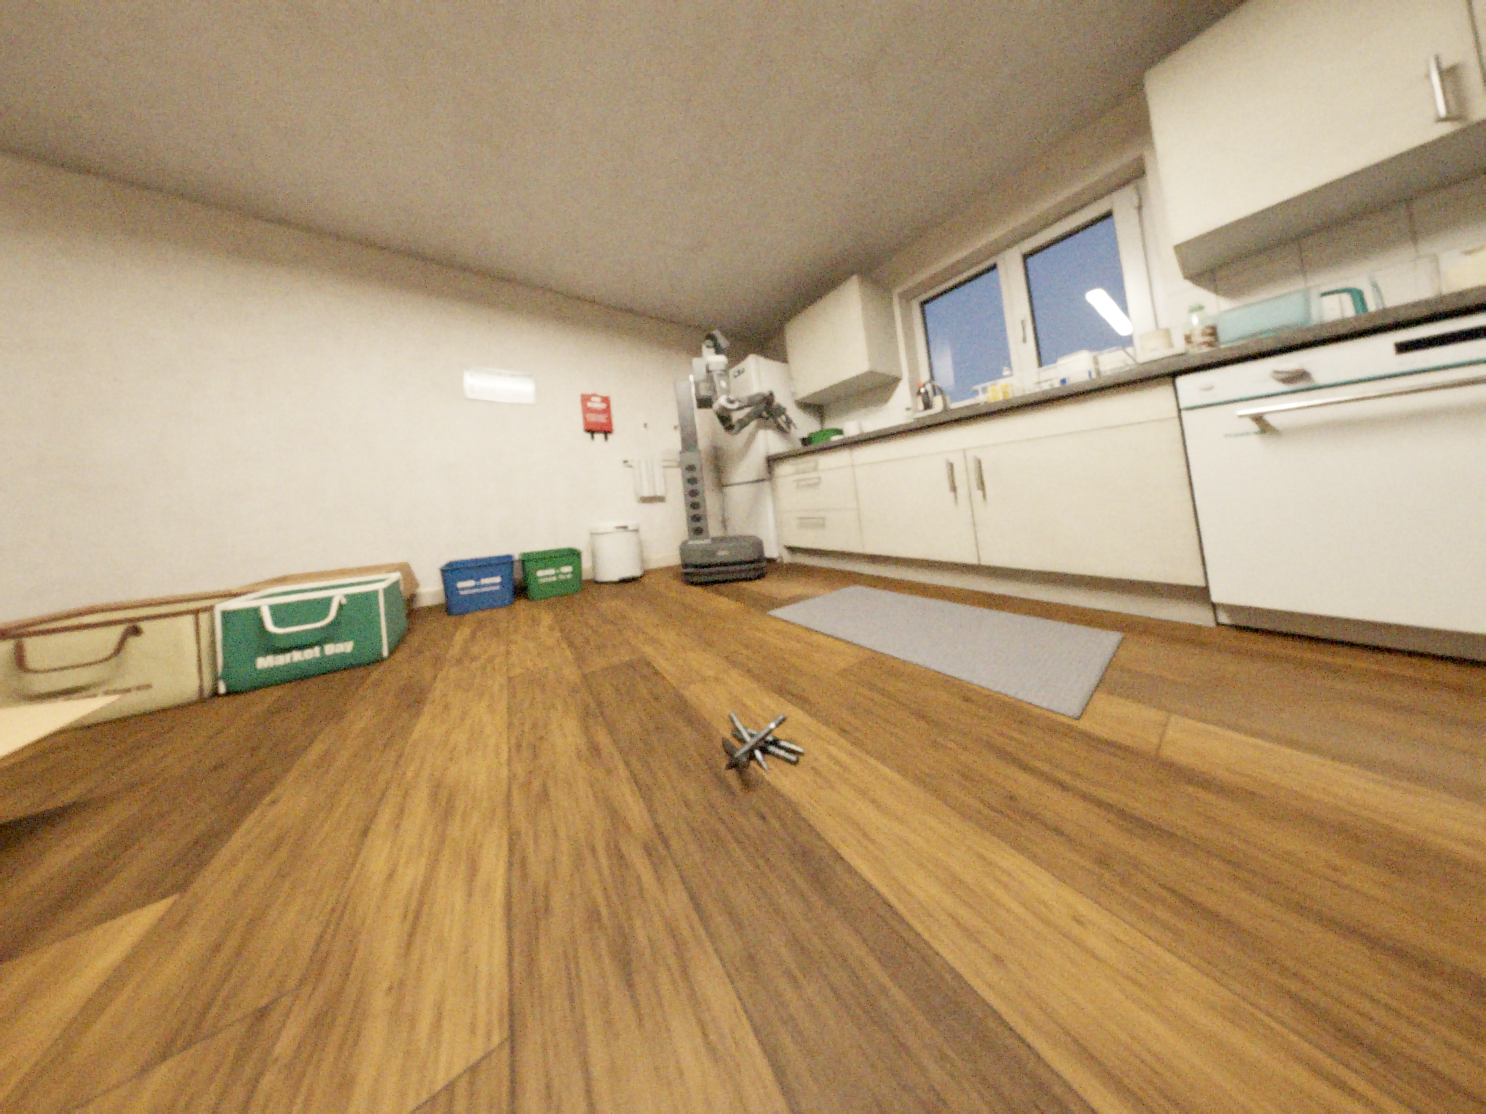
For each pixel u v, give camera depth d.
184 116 1.131
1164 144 1.007
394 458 1.674
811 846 0.397
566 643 1.069
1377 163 0.775
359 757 0.602
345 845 0.437
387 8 0.924
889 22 1.016
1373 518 0.681
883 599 1.289
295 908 0.367
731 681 0.776
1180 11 1.034
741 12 0.975
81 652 0.757
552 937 0.328
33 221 1.216
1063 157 1.412
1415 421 0.644
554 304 2.140
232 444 1.410
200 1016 0.289
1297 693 0.609
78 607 1.138
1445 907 0.307
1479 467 0.604
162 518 1.304
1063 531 1.072
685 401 1.874
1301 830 0.380
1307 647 0.760
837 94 1.190
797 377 2.294
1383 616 0.680
